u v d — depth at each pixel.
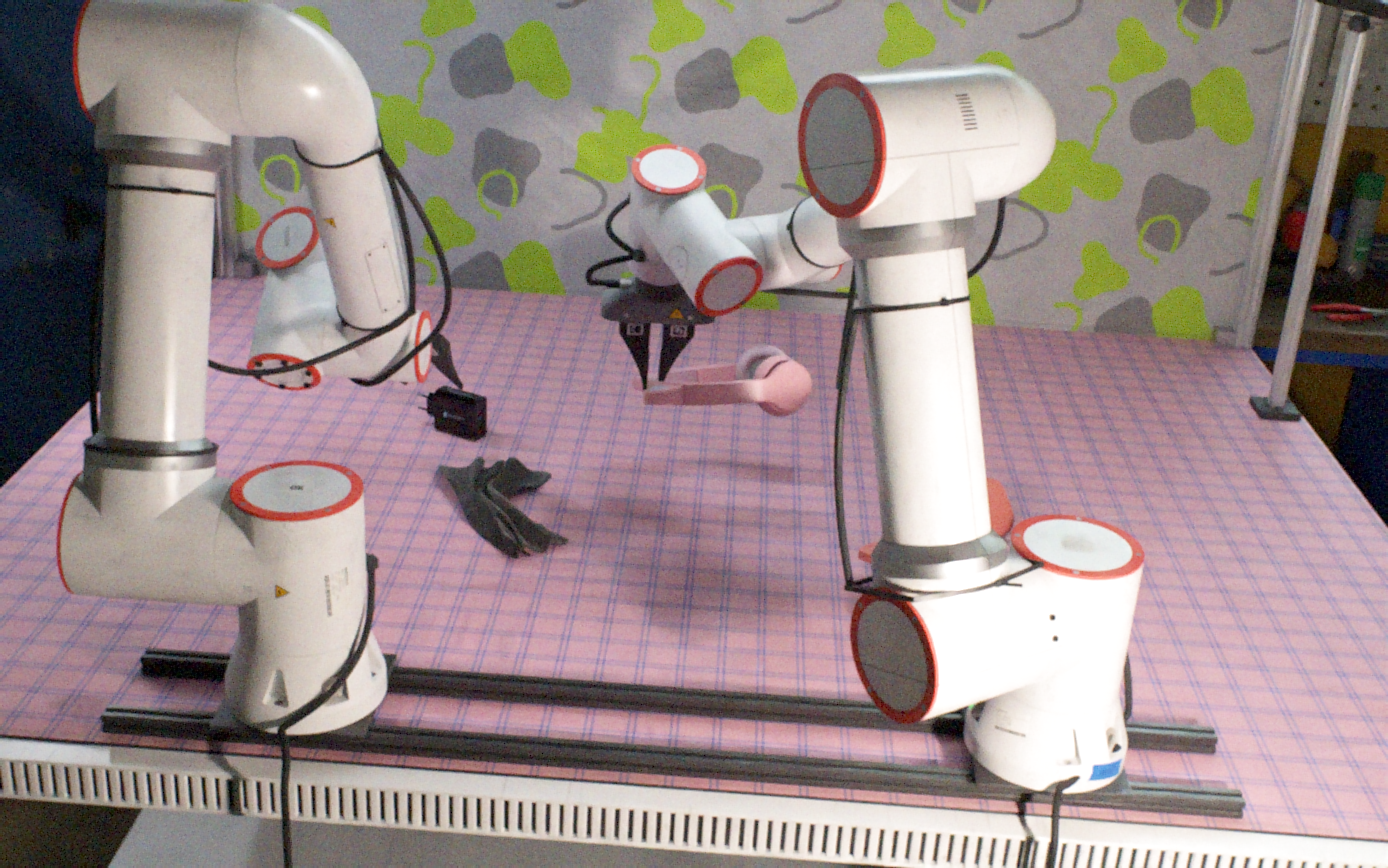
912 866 1.435
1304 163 3.298
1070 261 2.584
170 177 1.386
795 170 2.545
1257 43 2.434
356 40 2.495
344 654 1.452
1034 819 1.439
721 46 2.473
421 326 1.711
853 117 1.263
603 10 2.459
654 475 2.039
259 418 2.129
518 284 2.643
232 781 1.435
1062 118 2.493
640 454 2.094
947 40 2.453
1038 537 1.422
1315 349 2.821
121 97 1.367
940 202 1.269
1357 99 3.227
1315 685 1.669
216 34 1.361
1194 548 1.939
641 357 1.912
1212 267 2.577
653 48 2.479
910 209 1.266
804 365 2.419
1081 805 1.452
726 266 1.624
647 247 1.739
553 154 2.553
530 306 2.588
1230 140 2.494
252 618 1.426
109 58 1.361
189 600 1.428
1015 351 2.526
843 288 2.620
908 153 1.251
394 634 1.656
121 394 1.399
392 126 2.547
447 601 1.723
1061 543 1.413
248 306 2.514
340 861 2.348
